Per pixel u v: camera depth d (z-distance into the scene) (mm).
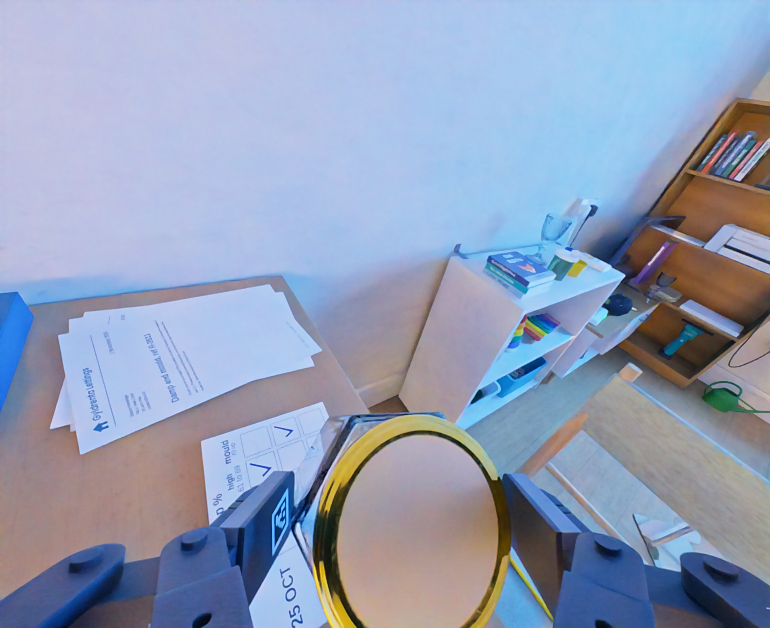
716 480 430
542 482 1208
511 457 1267
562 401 1609
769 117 1648
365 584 80
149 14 358
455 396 1068
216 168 487
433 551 88
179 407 373
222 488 313
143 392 378
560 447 595
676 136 1464
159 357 423
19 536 258
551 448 605
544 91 793
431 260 956
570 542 73
